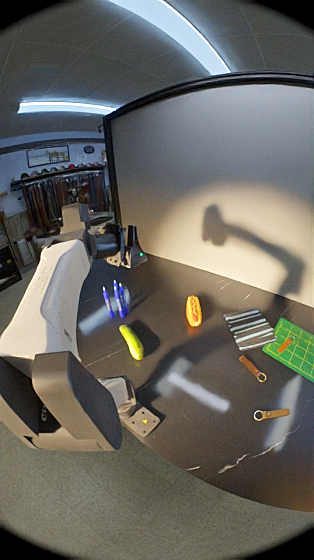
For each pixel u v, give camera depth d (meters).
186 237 0.969
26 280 2.597
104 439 0.087
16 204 2.341
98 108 1.718
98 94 1.350
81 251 0.220
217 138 0.576
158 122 0.681
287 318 0.609
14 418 0.070
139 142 0.817
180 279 0.929
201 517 0.278
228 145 0.567
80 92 1.186
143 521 0.276
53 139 2.318
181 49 0.587
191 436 0.313
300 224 0.541
